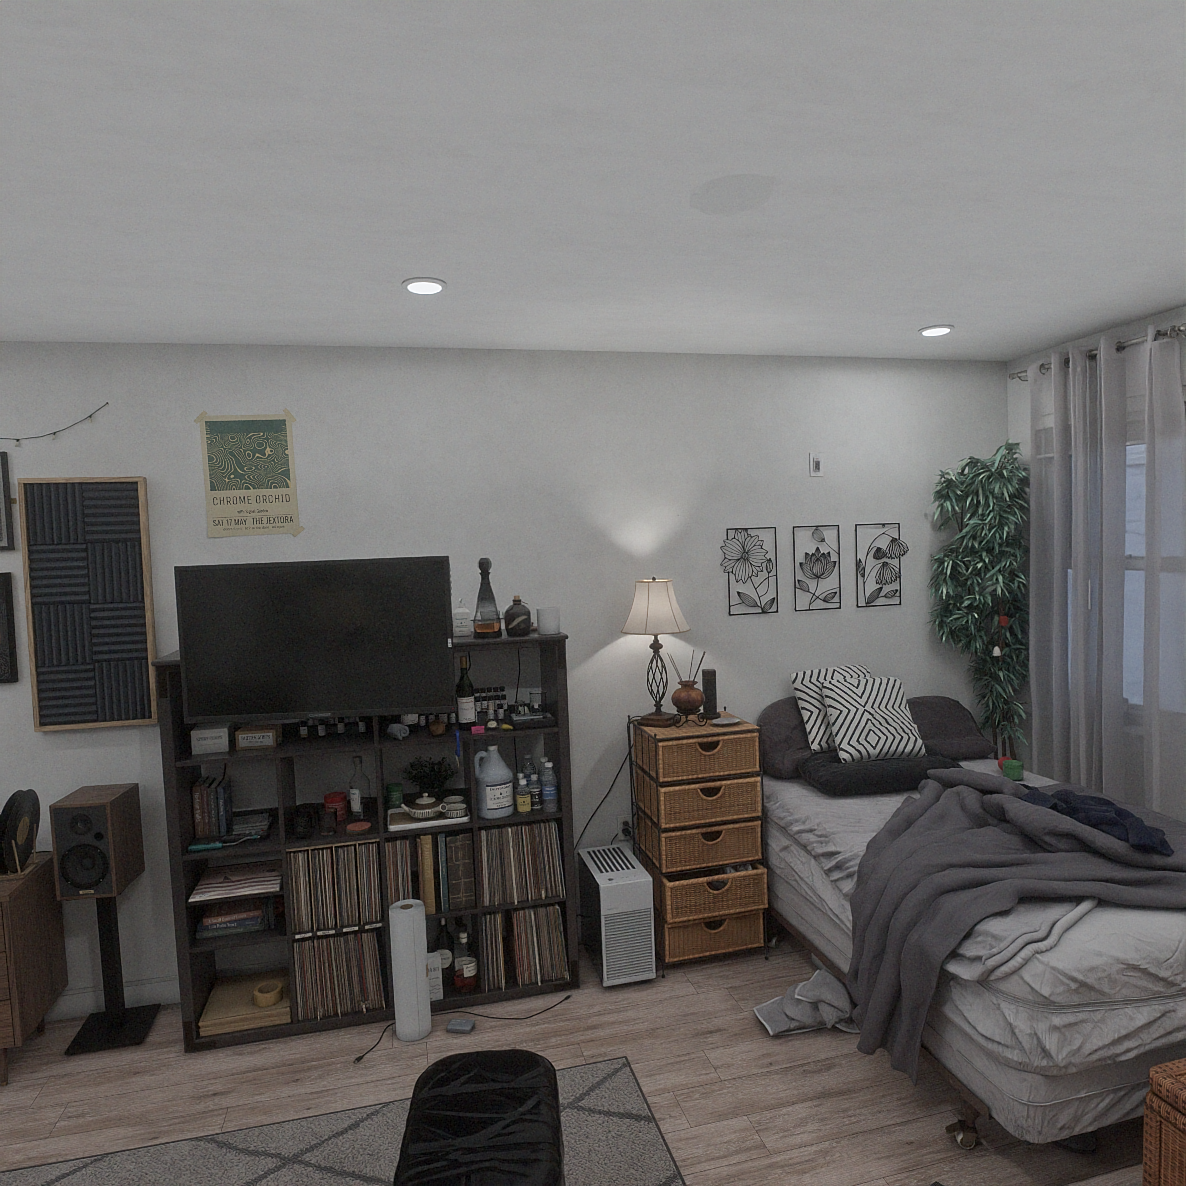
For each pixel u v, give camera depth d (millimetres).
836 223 2267
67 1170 2399
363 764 3489
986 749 3886
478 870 3224
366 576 2845
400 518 3482
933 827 2834
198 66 1423
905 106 1652
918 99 1626
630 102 1604
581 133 1719
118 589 3190
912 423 4073
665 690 3611
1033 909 2342
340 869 3110
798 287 2838
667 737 3365
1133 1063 2182
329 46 1385
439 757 3567
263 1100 2708
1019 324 3447
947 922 2339
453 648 2884
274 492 3351
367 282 2613
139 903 3293
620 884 3291
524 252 2404
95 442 3182
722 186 2004
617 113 1644
